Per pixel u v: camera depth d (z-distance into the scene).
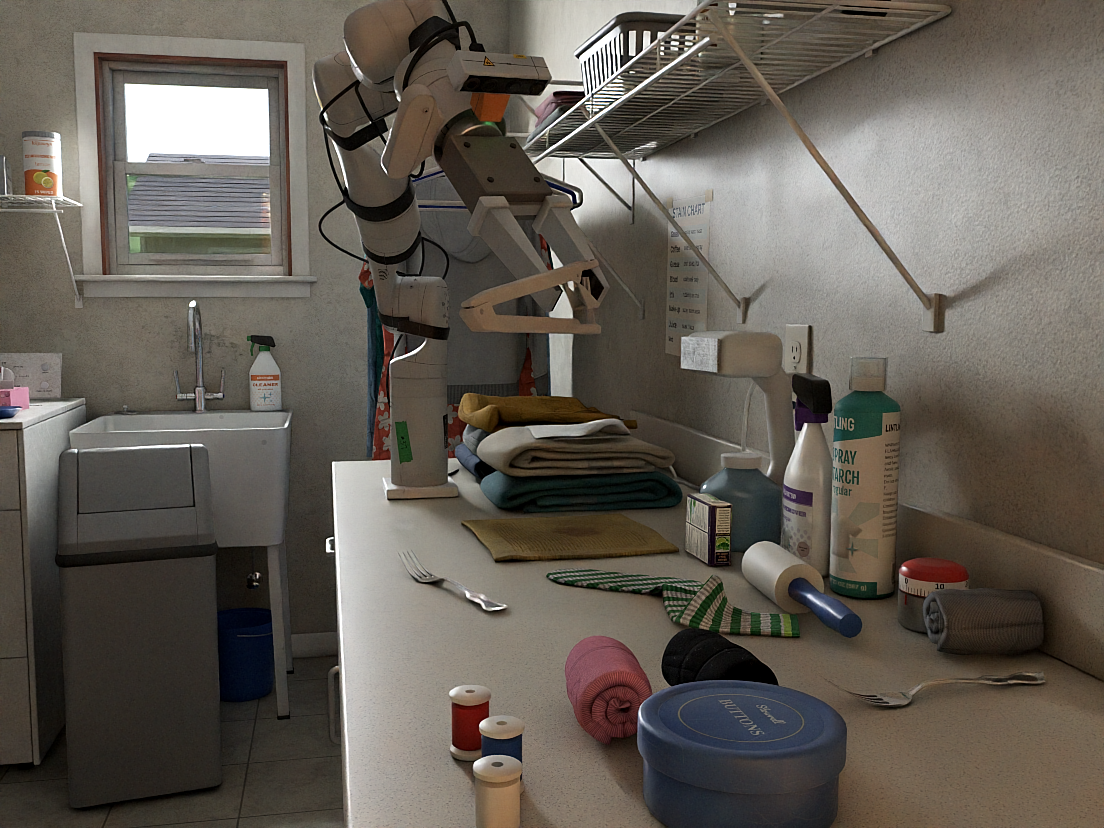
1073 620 0.881
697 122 1.706
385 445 2.563
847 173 1.284
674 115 1.644
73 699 2.474
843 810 0.632
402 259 1.546
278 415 3.411
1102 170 0.863
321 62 1.303
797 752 0.582
